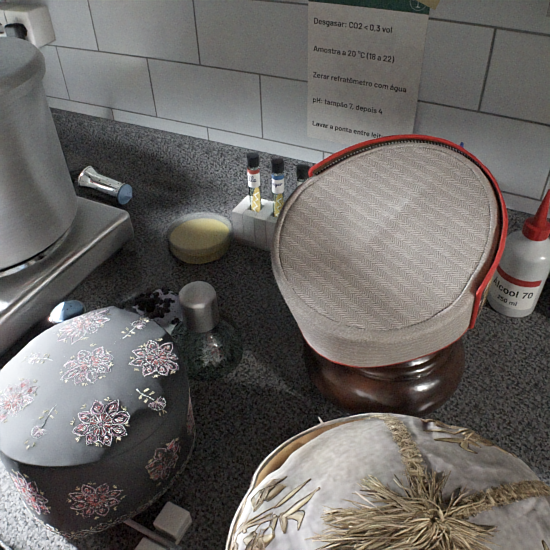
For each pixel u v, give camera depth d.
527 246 0.582
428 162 0.443
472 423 0.527
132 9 0.757
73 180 0.903
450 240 0.404
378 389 0.494
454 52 0.594
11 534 0.449
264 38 0.692
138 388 0.441
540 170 0.630
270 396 0.560
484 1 0.546
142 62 0.810
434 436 0.348
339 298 0.404
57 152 0.631
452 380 0.510
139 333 0.494
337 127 0.722
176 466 0.467
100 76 0.867
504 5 0.540
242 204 0.741
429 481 0.304
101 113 0.920
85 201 0.746
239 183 0.842
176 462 0.464
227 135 0.822
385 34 0.615
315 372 0.531
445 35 0.587
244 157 0.805
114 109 0.900
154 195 0.867
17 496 0.477
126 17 0.771
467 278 0.386
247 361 0.597
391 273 0.403
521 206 0.670
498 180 0.663
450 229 0.408
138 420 0.421
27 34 0.821
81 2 0.791
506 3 0.538
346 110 0.700
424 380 0.497
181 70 0.786
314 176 0.466
